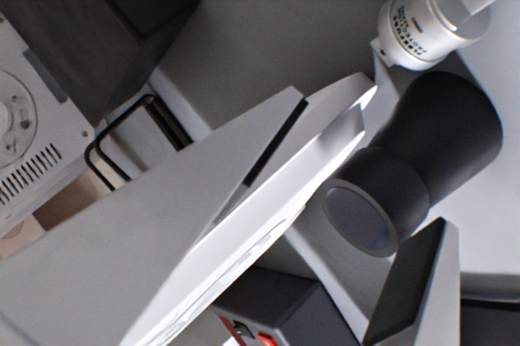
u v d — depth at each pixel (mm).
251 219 225
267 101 119
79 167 595
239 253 241
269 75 325
